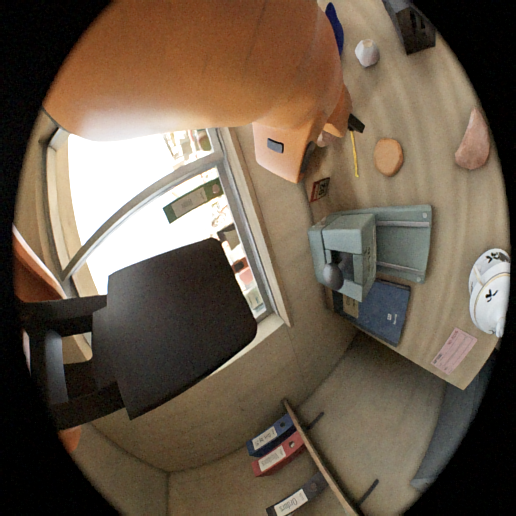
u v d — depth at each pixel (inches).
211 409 15.11
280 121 2.66
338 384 25.87
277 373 19.92
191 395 13.49
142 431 9.12
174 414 12.28
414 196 5.29
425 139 2.95
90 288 17.99
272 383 19.83
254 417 19.51
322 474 7.37
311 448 11.69
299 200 17.40
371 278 8.89
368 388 20.01
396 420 9.58
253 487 10.64
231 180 15.73
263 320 21.11
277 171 4.95
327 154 11.74
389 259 8.39
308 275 19.72
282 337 19.05
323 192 13.91
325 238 10.57
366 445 10.11
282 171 4.77
